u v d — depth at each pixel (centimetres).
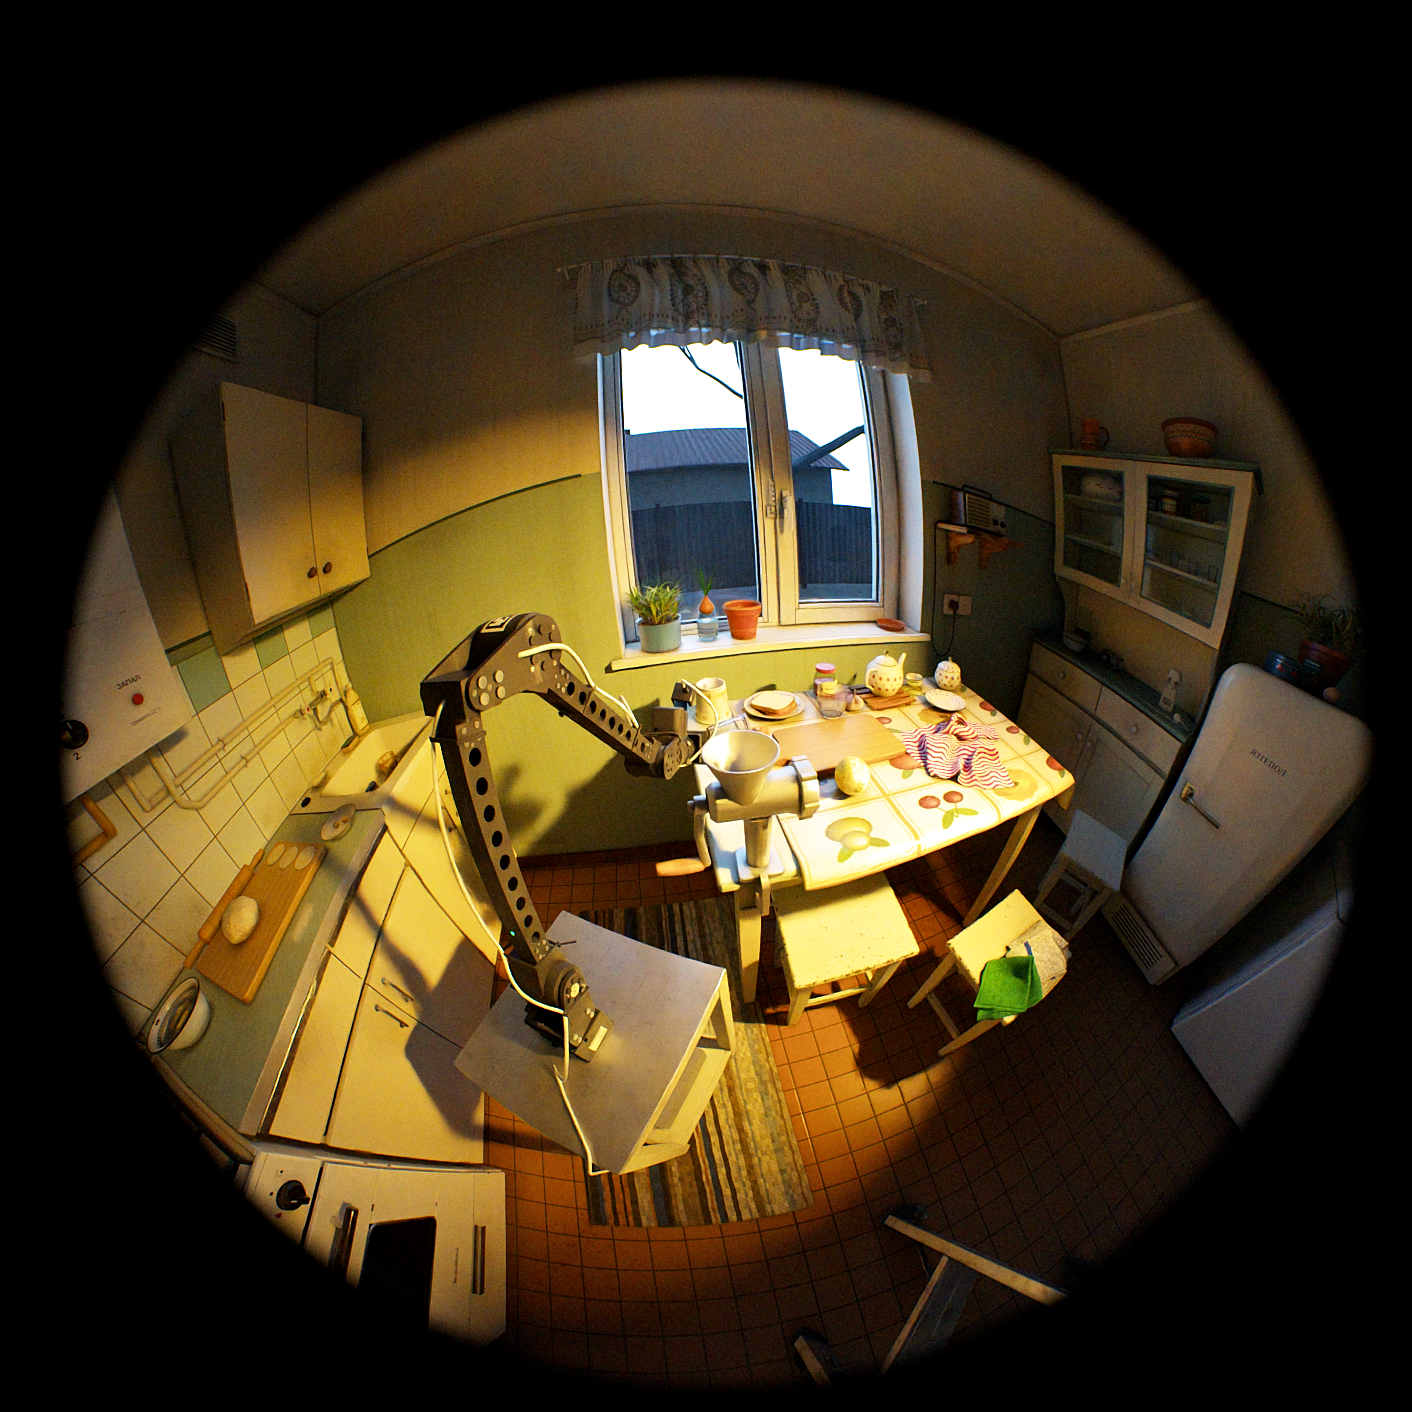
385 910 61.6
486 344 55.9
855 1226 28.6
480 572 101.7
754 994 102.3
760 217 36.3
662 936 132.2
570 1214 32.8
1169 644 73.2
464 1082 55.3
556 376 71.8
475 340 53.3
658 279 50.6
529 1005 39.5
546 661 34.1
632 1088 36.5
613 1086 36.5
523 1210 30.1
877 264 48.3
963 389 81.8
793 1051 88.8
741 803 56.4
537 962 35.8
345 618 92.0
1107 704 98.3
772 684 139.1
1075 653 123.1
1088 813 112.5
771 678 137.9
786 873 65.7
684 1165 53.2
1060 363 61.4
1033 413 83.0
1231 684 30.5
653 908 143.6
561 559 106.2
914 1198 31.6
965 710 108.5
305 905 37.4
